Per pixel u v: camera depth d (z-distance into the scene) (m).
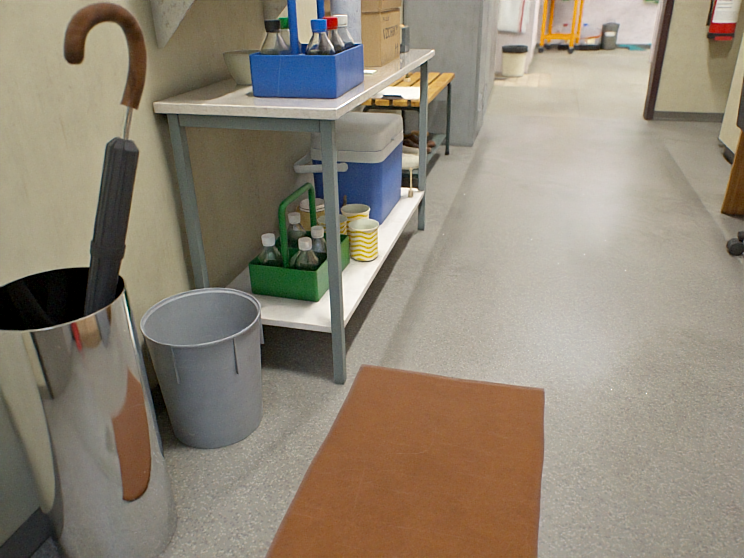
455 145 3.556
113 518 0.950
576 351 1.590
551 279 1.971
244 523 1.102
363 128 1.919
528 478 1.182
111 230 0.875
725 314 1.751
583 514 1.108
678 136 3.684
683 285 1.918
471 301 1.845
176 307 1.331
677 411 1.365
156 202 1.310
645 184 2.849
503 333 1.676
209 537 1.075
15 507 1.014
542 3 8.173
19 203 0.960
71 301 0.983
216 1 1.464
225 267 1.642
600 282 1.946
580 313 1.769
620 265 2.058
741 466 1.210
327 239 1.310
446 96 3.448
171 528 1.066
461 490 1.157
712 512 1.108
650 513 1.108
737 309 1.776
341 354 1.435
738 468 1.205
